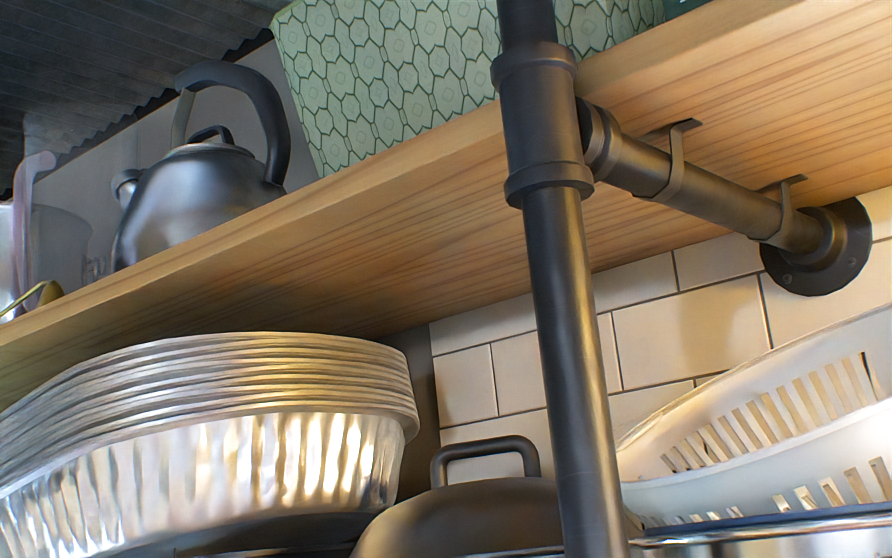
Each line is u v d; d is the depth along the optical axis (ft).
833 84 1.687
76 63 3.947
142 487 2.325
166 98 4.254
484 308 2.974
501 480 2.241
